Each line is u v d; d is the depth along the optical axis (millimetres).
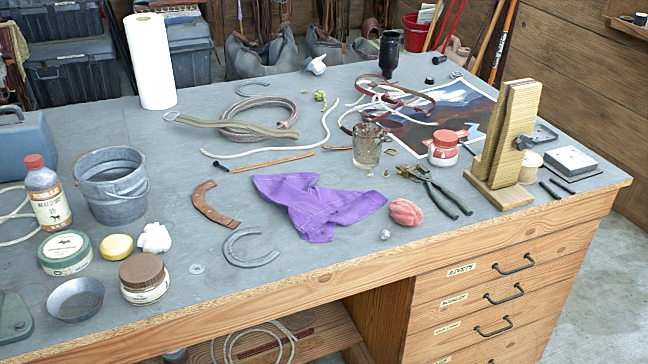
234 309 1082
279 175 1370
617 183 1383
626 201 2737
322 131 1570
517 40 3225
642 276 2413
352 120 1631
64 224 1156
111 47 3546
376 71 1950
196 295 1025
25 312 962
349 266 1130
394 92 1696
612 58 2629
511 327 1551
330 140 1527
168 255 1116
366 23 4151
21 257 1102
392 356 1525
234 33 3629
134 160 1231
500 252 1370
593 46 2719
